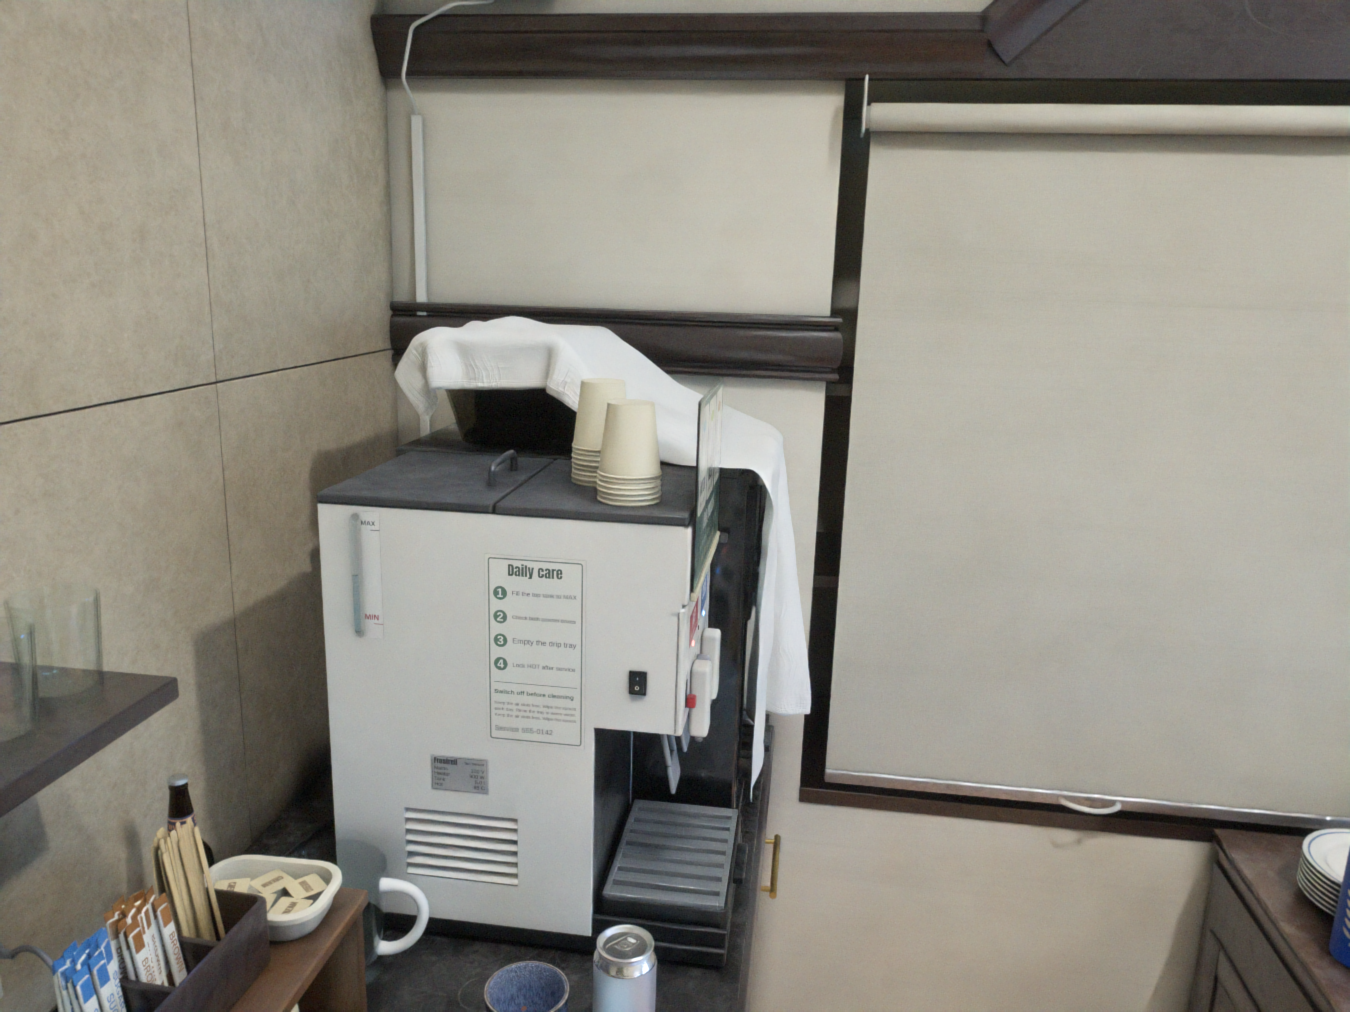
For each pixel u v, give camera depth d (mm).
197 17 1225
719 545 1390
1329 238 1587
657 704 1142
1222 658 1761
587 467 1209
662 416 1465
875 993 2030
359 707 1198
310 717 1624
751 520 1376
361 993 1077
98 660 1121
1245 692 1769
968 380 1715
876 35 1581
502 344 1366
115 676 945
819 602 2328
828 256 1719
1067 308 1667
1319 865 1603
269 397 1442
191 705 1300
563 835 1198
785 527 1673
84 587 1092
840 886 1987
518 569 1129
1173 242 1621
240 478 1380
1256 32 1527
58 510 1047
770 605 1537
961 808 1909
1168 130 1557
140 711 897
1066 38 1565
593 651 1139
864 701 1874
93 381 1087
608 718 1155
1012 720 1841
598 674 1144
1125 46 1556
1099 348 1674
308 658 1605
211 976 858
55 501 1042
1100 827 1878
